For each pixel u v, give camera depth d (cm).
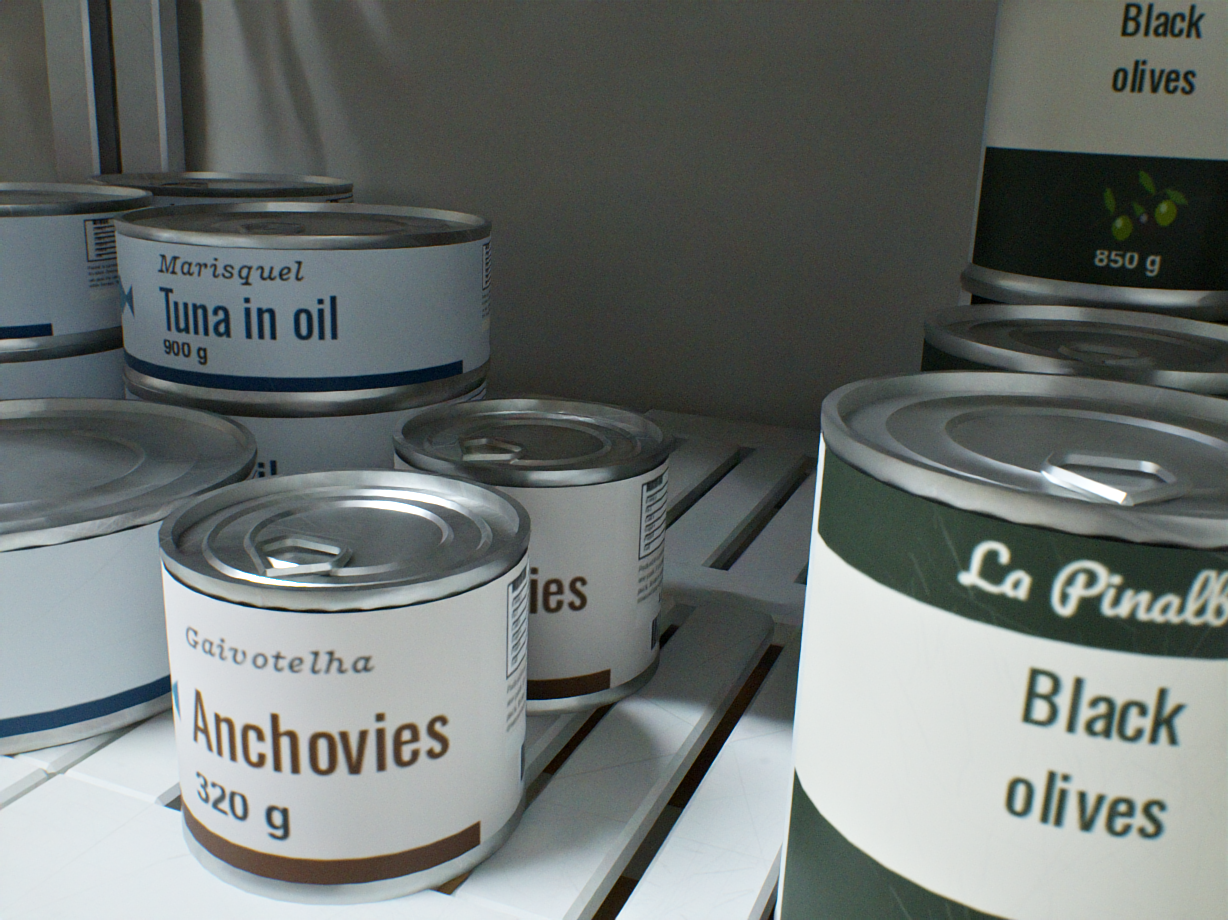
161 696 33.3
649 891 26.6
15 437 39.0
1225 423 23.7
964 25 59.9
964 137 61.3
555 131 69.7
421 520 28.9
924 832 19.5
